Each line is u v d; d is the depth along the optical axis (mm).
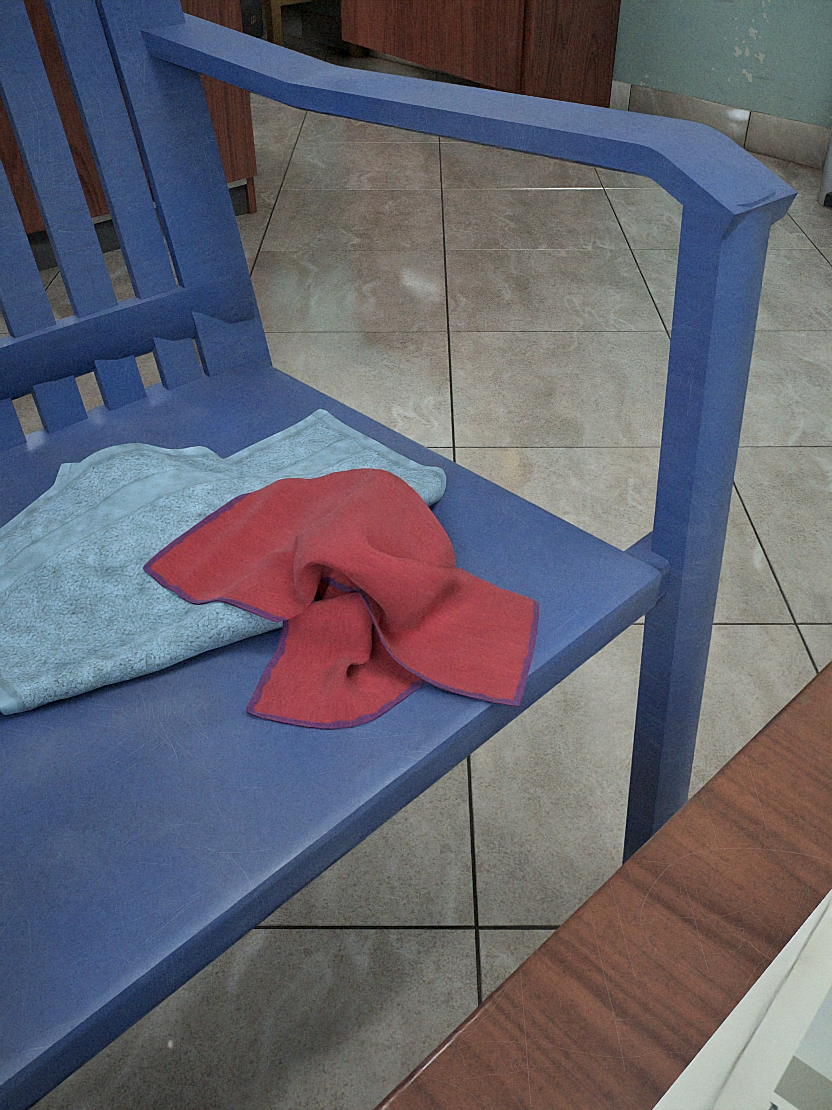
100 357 746
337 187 2506
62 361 726
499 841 963
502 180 2542
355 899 914
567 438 1549
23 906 428
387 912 904
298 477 671
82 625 555
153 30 693
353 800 471
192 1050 806
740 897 413
